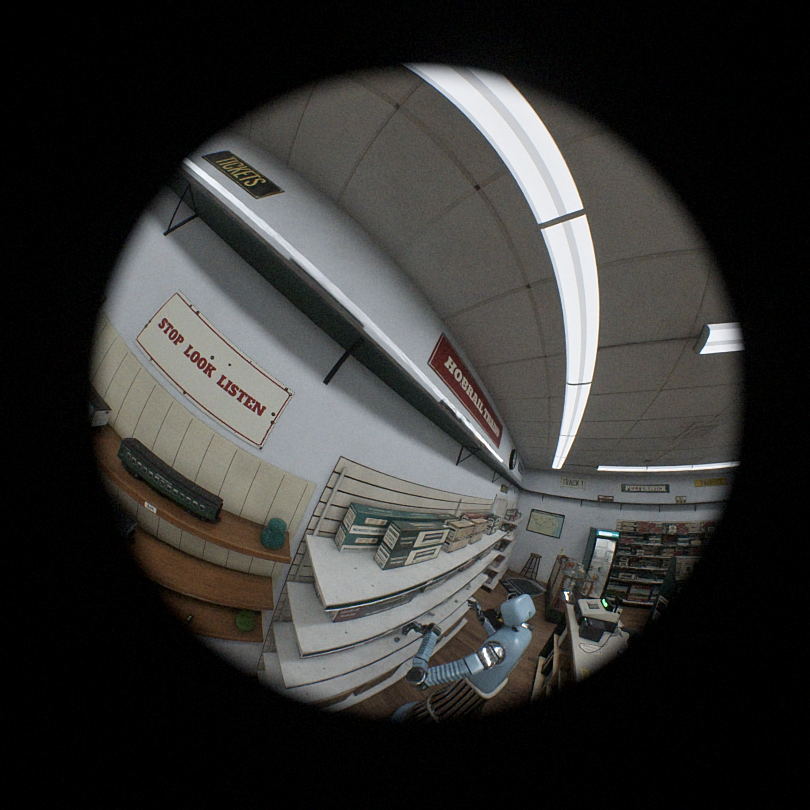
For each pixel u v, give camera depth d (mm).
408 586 343
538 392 1334
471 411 1383
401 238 694
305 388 515
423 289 985
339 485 555
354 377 663
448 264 762
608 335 553
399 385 725
